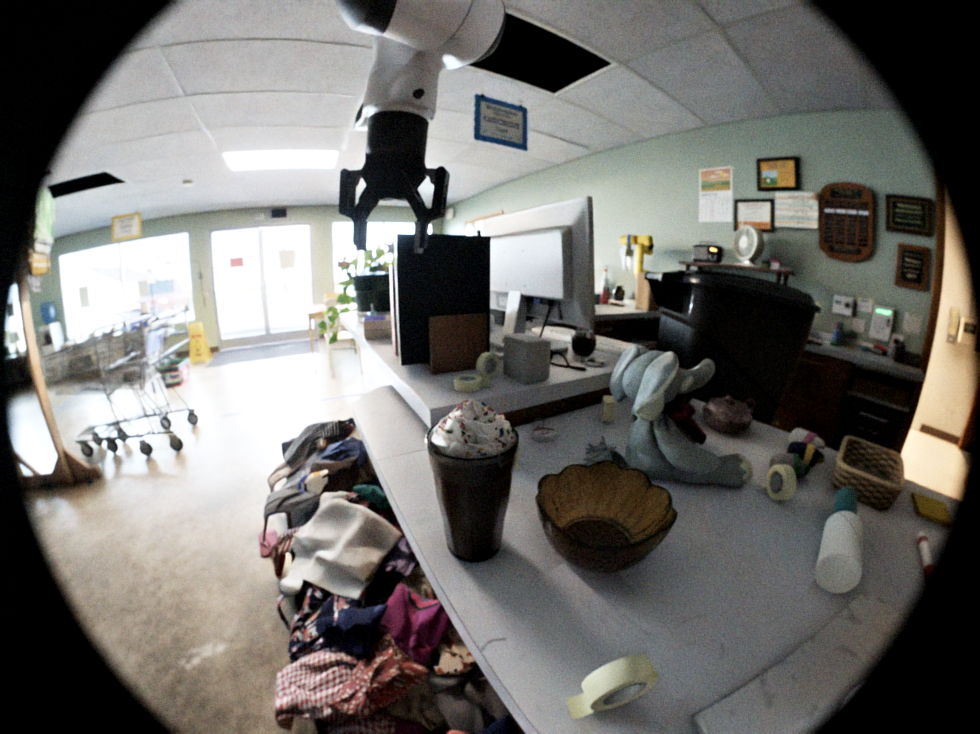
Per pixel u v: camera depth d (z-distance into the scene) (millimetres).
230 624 830
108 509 1152
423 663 633
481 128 1766
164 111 1299
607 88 1739
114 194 2259
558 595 294
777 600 239
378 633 749
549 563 337
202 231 4279
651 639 234
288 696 530
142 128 1364
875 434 1128
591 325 814
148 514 1229
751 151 1757
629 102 1881
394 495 451
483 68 1612
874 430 1134
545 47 1371
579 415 726
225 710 530
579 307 818
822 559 237
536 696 194
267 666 723
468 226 5513
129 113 1126
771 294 1054
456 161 3470
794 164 1514
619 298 2941
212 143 2015
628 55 1338
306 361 4313
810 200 1483
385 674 569
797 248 1665
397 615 747
